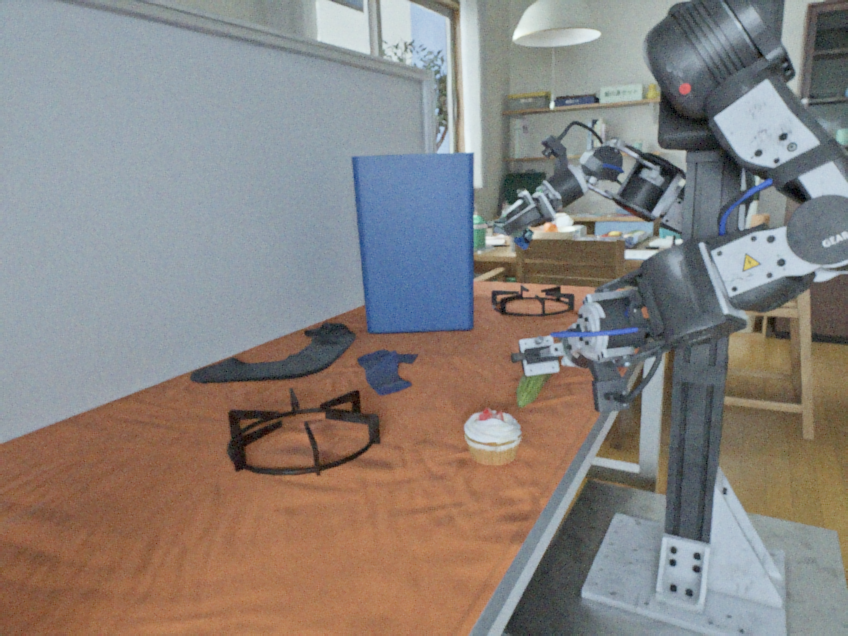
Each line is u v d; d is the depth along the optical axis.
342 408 0.891
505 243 2.927
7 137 0.795
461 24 3.551
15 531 0.607
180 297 1.059
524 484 0.658
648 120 4.010
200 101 1.065
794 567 0.896
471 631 0.455
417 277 1.251
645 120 4.019
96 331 0.925
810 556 0.919
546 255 2.287
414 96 1.726
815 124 0.503
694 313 0.567
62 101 0.854
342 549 0.558
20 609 0.495
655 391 1.612
